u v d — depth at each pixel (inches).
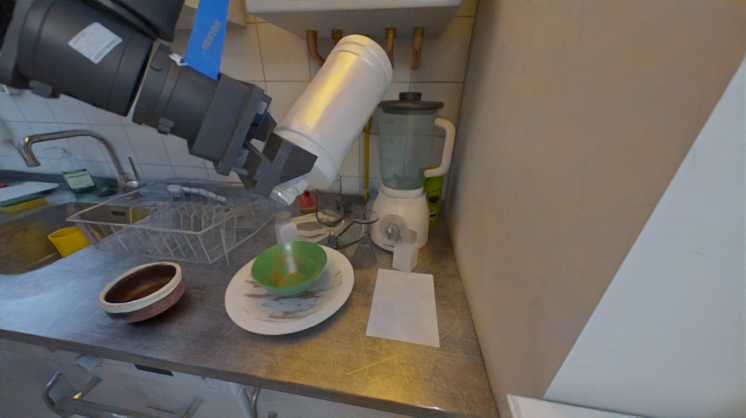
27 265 32.18
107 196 37.62
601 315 7.34
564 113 9.39
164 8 6.13
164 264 19.91
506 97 15.06
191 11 22.02
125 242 26.64
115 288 18.11
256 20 27.37
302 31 23.90
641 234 6.10
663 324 7.14
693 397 8.20
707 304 6.65
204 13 6.42
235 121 7.02
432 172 21.52
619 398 8.77
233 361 15.09
